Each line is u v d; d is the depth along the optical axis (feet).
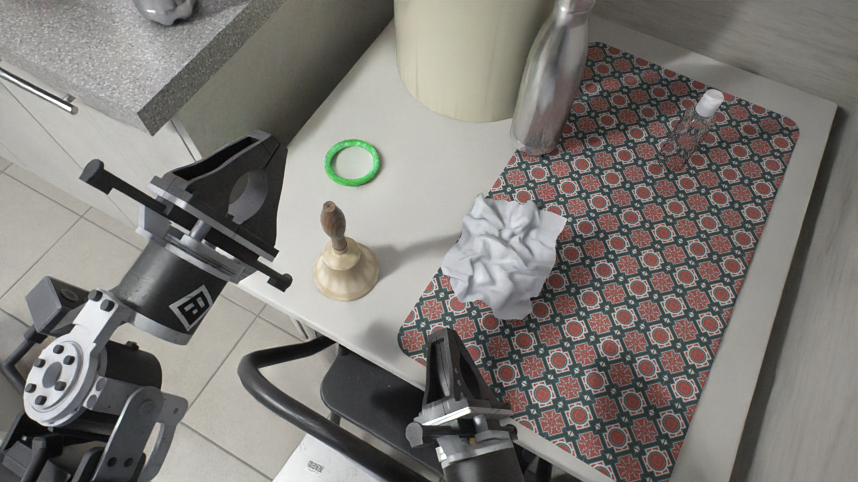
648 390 2.076
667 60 2.846
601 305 2.227
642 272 2.295
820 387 1.892
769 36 2.717
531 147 2.467
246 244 1.262
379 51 2.850
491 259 2.307
